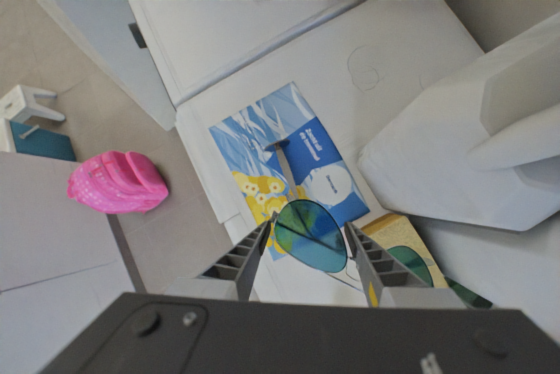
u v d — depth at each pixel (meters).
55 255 0.909
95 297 0.981
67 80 1.474
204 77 0.392
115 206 1.012
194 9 0.409
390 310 0.052
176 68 0.401
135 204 1.124
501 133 0.106
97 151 1.382
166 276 1.245
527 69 0.110
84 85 1.449
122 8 0.656
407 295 0.068
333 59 0.366
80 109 1.433
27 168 0.962
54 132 1.327
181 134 0.410
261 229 0.137
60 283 0.876
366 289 0.095
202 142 0.381
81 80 1.457
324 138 0.351
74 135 1.418
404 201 0.232
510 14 0.334
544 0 0.284
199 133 0.383
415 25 0.355
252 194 0.356
